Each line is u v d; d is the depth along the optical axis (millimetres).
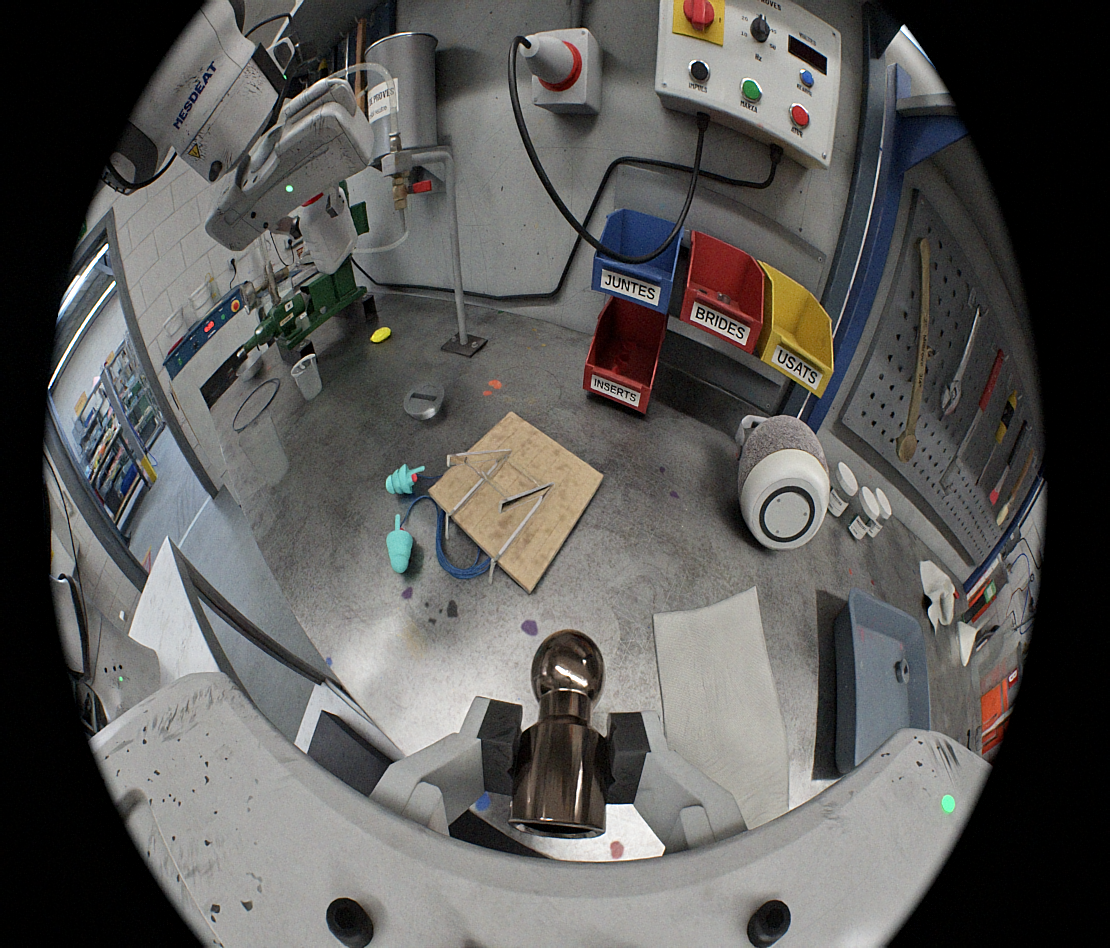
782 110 149
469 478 333
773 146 207
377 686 215
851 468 403
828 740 170
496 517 306
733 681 222
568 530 306
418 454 383
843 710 173
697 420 449
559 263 526
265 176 104
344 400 456
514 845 512
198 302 752
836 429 394
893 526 341
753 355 415
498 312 649
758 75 138
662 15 142
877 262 188
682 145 303
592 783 52
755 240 322
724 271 365
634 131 323
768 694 207
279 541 285
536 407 445
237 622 435
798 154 183
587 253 491
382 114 299
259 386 507
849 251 219
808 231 264
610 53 248
